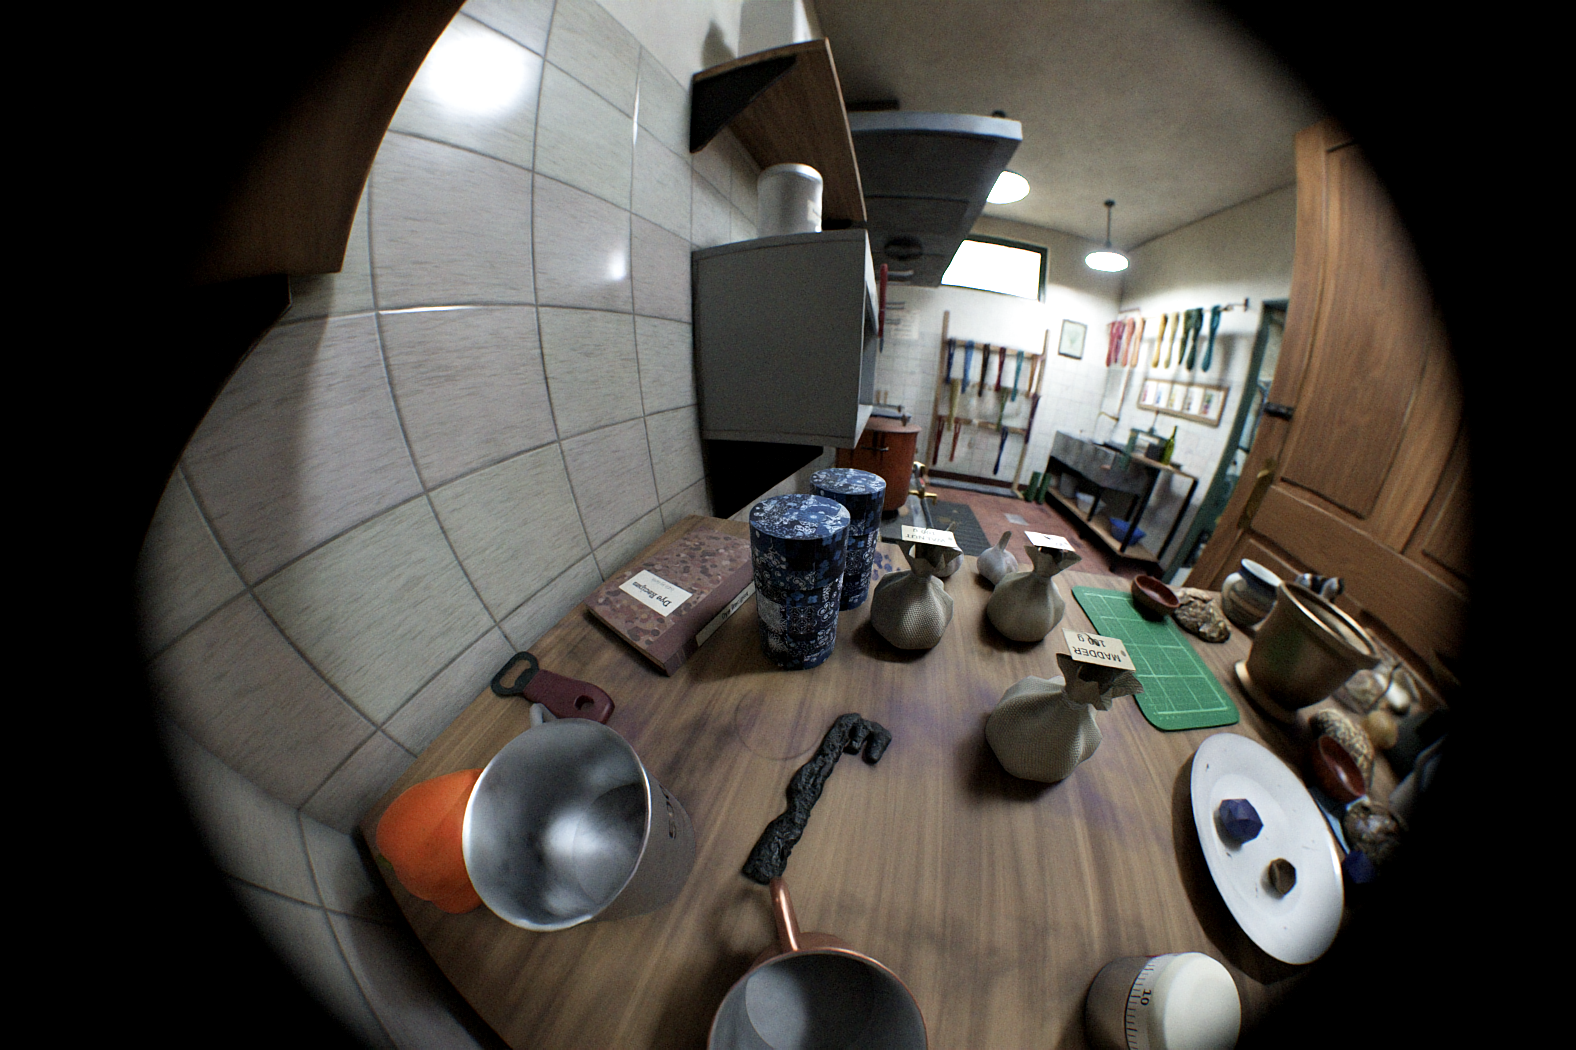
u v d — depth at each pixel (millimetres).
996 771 167
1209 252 712
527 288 189
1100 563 1842
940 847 128
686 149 283
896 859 125
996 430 2832
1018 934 71
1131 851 86
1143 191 775
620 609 289
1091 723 134
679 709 219
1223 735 108
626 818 136
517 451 232
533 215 158
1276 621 120
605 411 334
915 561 242
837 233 338
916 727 208
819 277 378
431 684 151
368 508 107
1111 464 1815
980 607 330
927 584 262
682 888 107
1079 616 301
